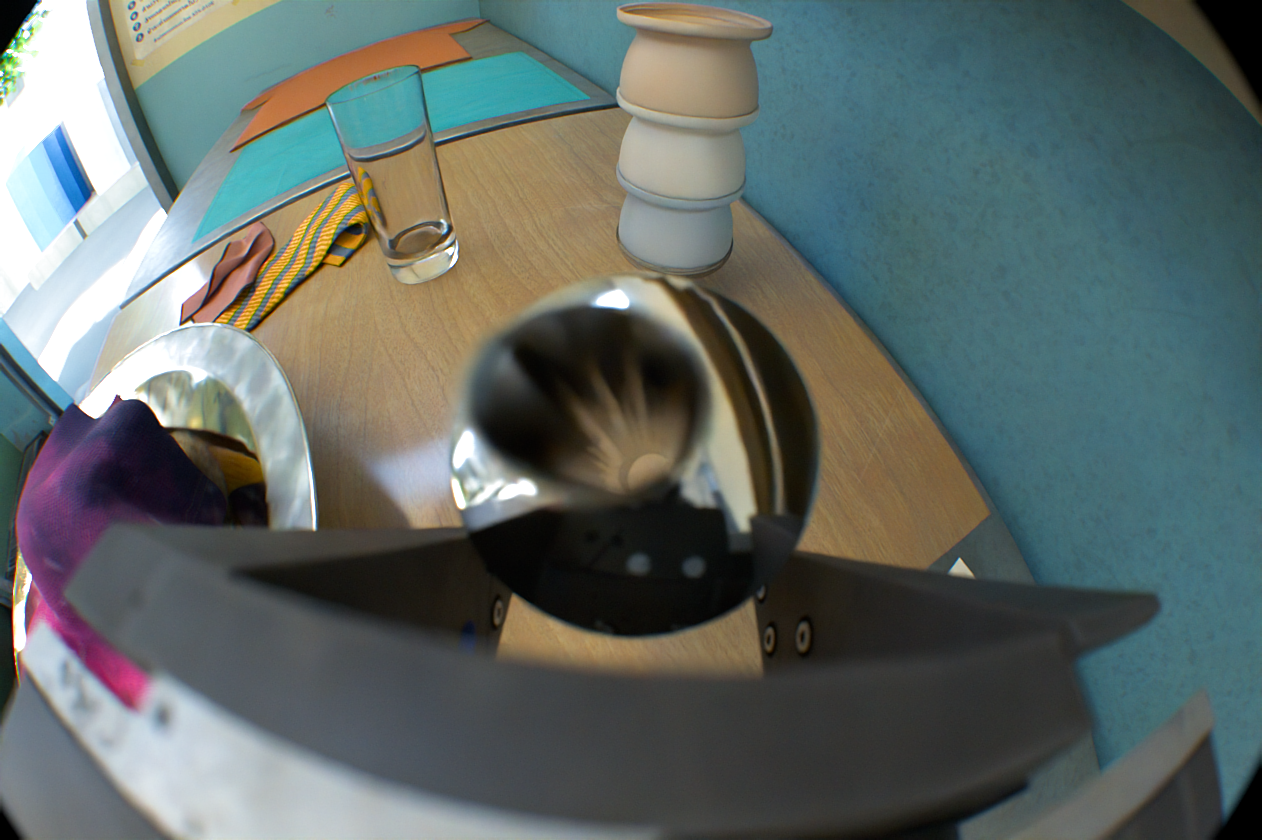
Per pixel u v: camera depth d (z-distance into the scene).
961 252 0.224
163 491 0.143
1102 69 0.071
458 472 0.061
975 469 0.269
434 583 0.061
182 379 0.204
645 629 0.056
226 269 0.333
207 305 0.329
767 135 0.343
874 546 0.225
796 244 0.378
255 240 0.355
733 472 0.055
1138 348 0.124
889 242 0.279
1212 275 0.064
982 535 0.227
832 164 0.294
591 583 0.056
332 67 0.848
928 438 0.259
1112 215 0.113
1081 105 0.097
